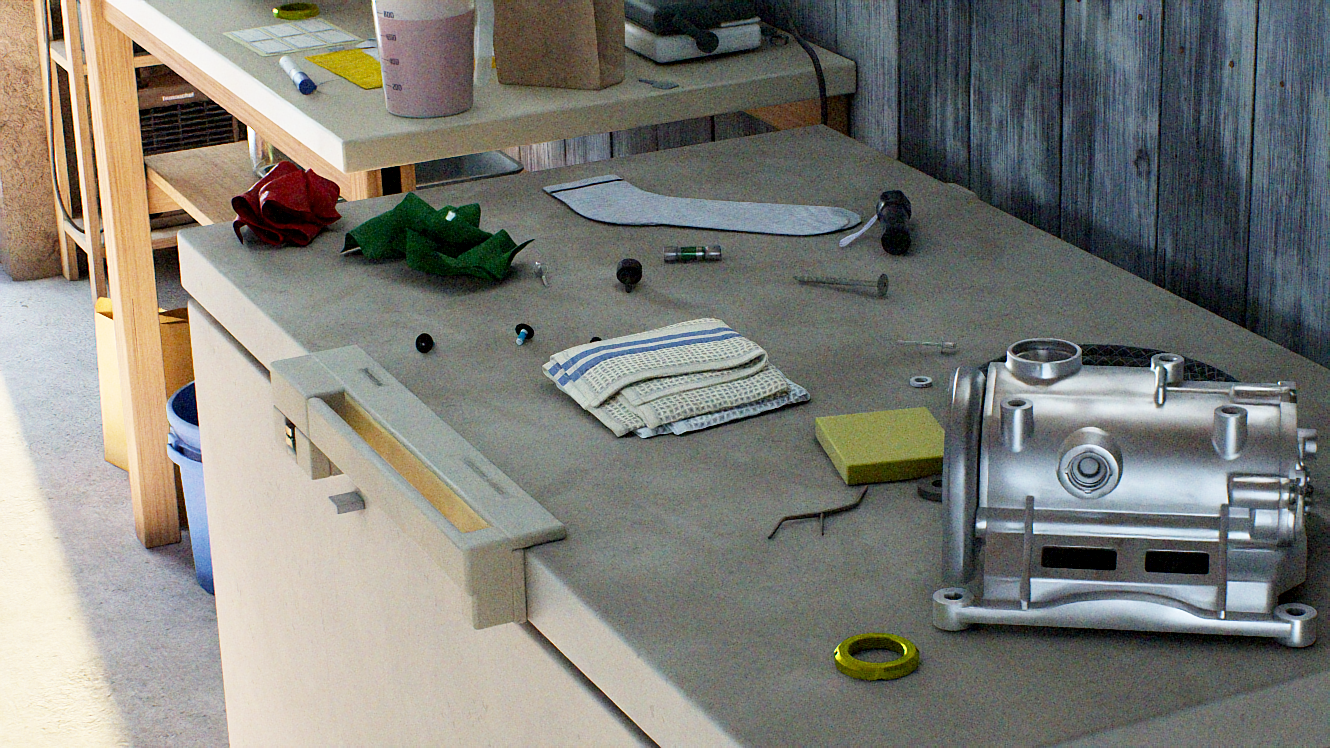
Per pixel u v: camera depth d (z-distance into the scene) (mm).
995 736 1759
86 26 3944
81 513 4328
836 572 1991
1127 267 2735
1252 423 1894
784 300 2530
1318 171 2437
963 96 2957
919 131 3054
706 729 1804
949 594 1907
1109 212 2746
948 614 1891
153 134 5191
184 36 3380
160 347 4104
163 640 3906
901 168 2897
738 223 2725
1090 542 1901
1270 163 2497
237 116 3399
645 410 2244
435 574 2255
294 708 2718
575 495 2133
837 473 2157
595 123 3027
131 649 3882
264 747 2849
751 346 2307
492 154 3812
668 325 2478
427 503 2105
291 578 2643
